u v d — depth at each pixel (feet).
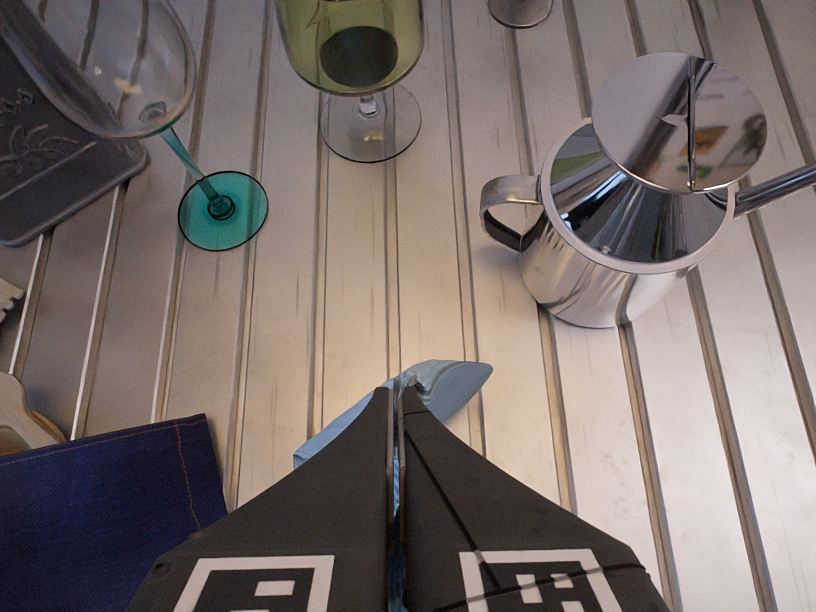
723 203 0.990
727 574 1.096
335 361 1.285
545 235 1.074
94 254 1.413
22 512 1.077
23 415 1.154
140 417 1.261
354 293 1.342
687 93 0.864
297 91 1.564
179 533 1.131
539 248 1.133
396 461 0.500
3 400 1.168
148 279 1.381
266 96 1.568
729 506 1.139
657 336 1.270
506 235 1.284
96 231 1.436
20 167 1.264
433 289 1.336
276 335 1.314
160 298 1.362
